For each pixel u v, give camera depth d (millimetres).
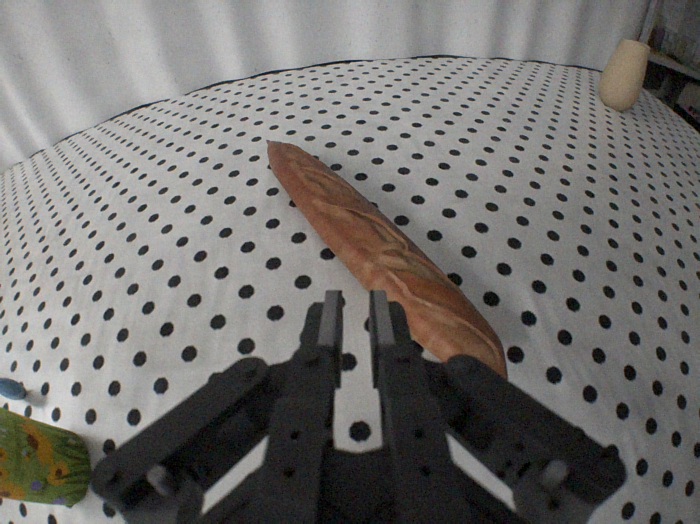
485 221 267
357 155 334
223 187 315
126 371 194
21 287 247
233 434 82
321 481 52
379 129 368
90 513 125
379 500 50
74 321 220
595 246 244
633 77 359
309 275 241
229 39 458
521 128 369
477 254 245
